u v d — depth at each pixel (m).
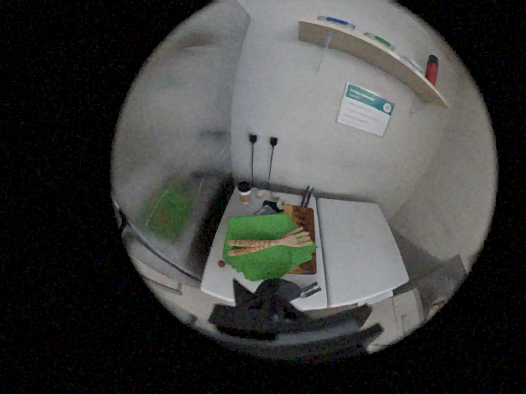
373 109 0.602
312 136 0.698
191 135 0.291
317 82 0.537
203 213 0.415
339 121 0.646
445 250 0.456
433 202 0.725
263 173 0.820
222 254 0.349
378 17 0.265
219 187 0.565
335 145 0.730
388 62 0.349
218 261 0.332
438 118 0.585
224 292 0.259
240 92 0.538
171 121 0.190
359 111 0.612
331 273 0.416
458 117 0.466
